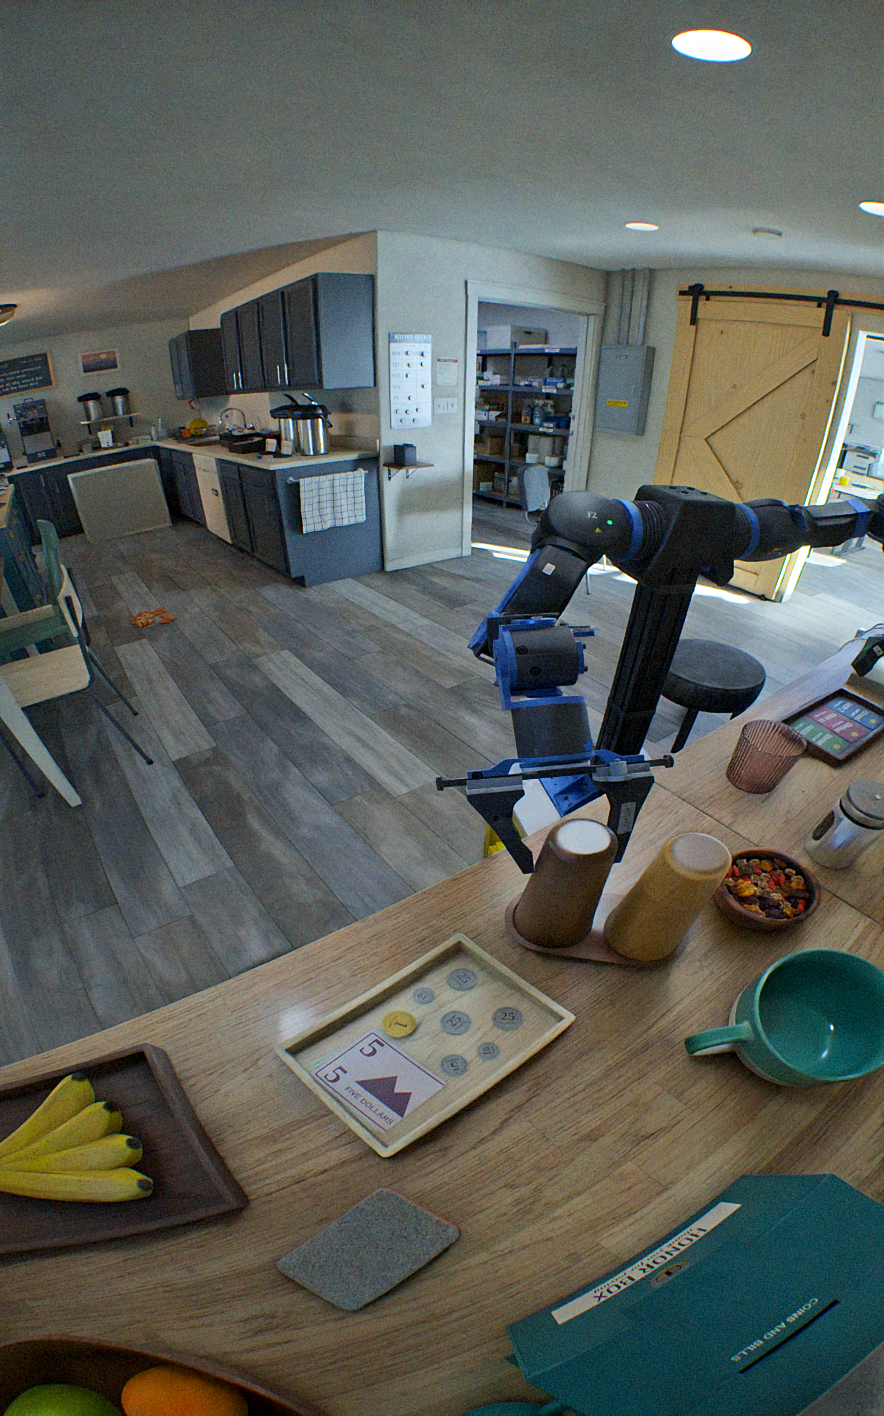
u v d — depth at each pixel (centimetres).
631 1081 35.4
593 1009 41.2
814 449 253.3
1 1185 19.3
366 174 117.4
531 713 40.8
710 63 30.4
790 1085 30.5
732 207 124.7
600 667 249.8
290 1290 18.9
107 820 164.0
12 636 188.4
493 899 51.3
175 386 435.6
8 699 133.0
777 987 40.3
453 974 43.6
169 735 203.1
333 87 51.0
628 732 98.5
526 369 440.4
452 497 340.0
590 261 251.0
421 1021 39.9
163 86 35.7
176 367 413.0
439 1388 10.7
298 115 65.1
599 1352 10.1
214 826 164.8
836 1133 28.8
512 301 262.2
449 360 271.7
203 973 121.5
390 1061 36.4
